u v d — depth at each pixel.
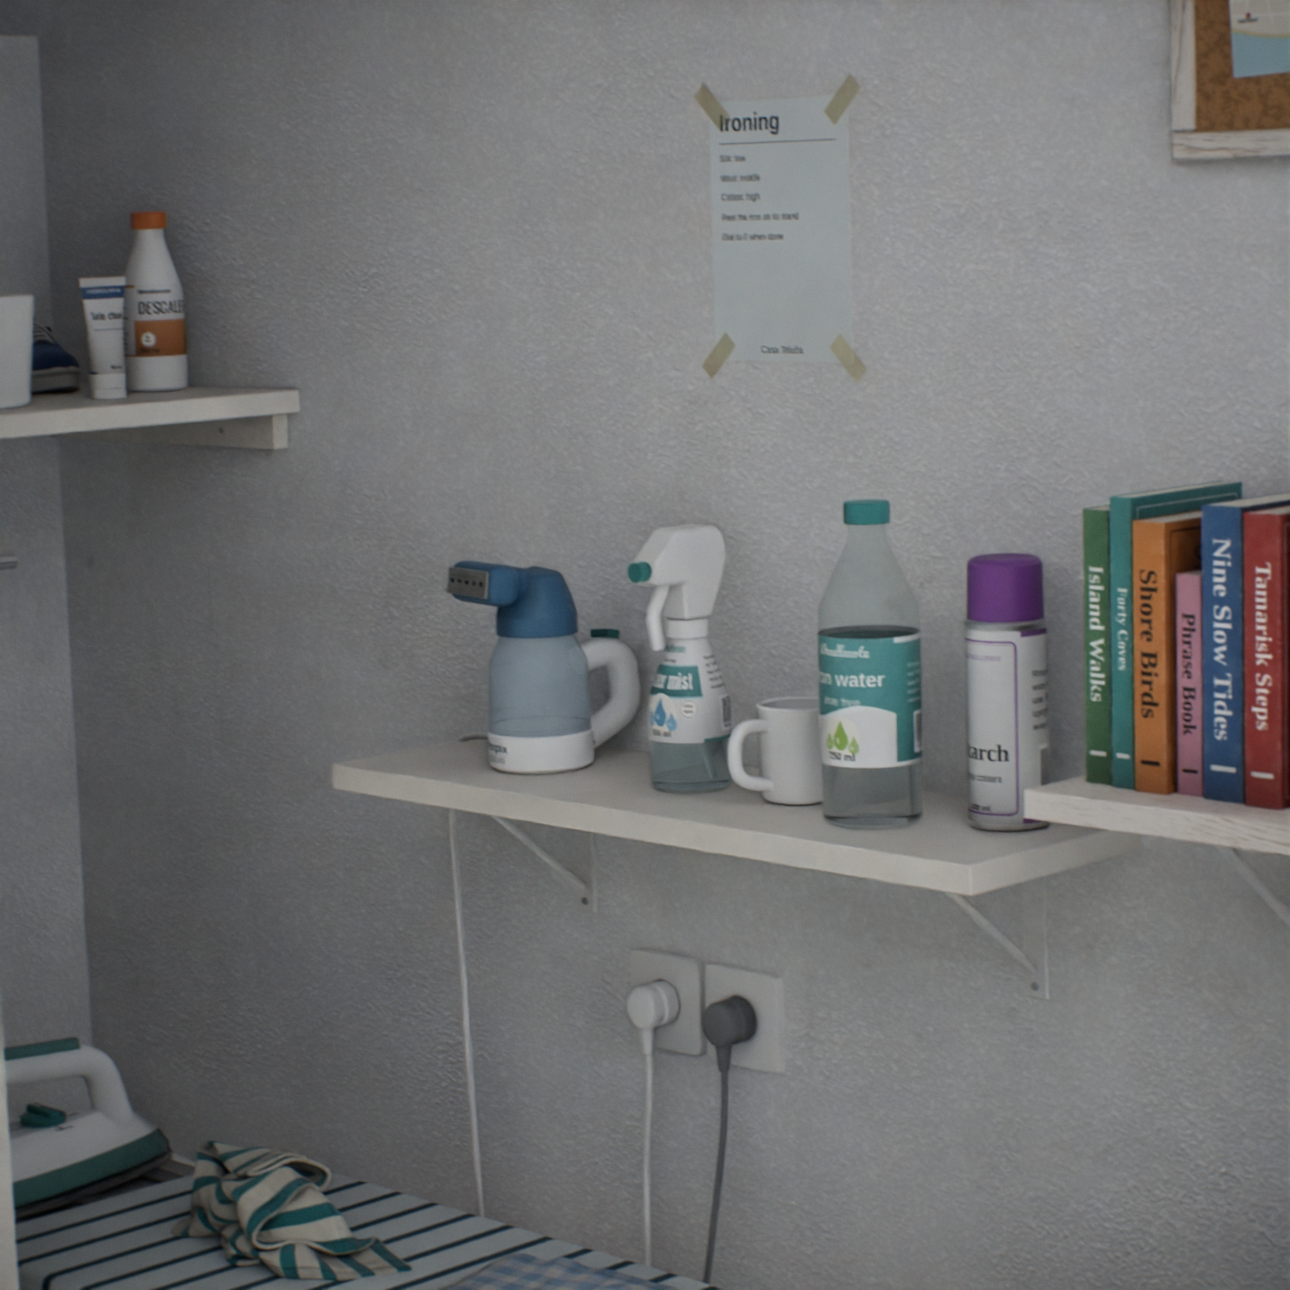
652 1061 2.785
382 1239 2.824
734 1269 2.784
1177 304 2.341
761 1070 2.721
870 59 2.518
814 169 2.571
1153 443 2.371
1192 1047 2.410
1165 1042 2.427
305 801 3.129
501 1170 2.987
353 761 2.780
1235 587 2.142
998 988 2.537
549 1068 2.923
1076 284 2.403
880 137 2.521
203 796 3.245
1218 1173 2.406
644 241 2.716
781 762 2.514
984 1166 2.569
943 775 2.552
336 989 3.129
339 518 3.042
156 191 3.184
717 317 2.665
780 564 2.649
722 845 2.451
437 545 2.948
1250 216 2.288
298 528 3.087
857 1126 2.662
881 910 2.615
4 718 3.330
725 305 2.657
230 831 3.220
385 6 2.912
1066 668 2.453
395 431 2.971
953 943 2.565
